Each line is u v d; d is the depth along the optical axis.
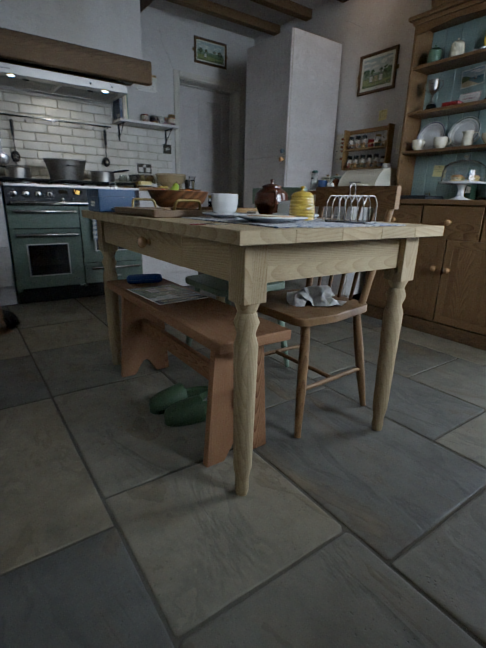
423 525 1.066
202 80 4.029
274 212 1.641
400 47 2.959
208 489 1.177
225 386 1.227
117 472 1.240
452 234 2.424
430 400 1.752
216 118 4.414
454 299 2.475
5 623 0.795
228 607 0.841
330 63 3.318
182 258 1.205
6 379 1.843
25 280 3.026
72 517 1.061
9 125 3.222
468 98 2.603
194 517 1.072
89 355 2.148
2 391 1.730
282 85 3.208
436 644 0.777
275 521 1.066
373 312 2.998
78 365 2.017
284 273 1.031
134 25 3.077
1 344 2.271
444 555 0.976
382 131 3.182
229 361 1.211
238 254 0.937
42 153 3.402
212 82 4.096
